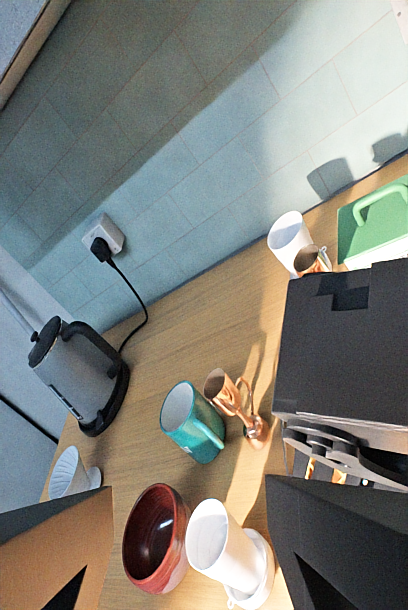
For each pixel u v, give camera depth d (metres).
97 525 0.085
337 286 0.150
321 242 0.782
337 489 0.068
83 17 0.737
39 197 1.031
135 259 1.081
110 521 0.093
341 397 0.132
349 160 0.777
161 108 0.807
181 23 0.704
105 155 0.906
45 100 0.859
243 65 0.720
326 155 0.782
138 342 1.108
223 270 0.982
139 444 0.879
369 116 0.720
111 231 1.005
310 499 0.067
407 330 0.123
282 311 0.766
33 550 0.058
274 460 0.617
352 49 0.664
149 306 1.166
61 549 0.067
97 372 0.991
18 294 1.319
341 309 0.145
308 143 0.777
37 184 1.006
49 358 0.938
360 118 0.726
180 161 0.870
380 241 0.591
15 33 0.446
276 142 0.792
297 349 0.155
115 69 0.782
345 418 0.129
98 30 0.745
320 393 0.139
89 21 0.739
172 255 1.040
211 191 0.896
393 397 0.120
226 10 0.674
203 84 0.758
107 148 0.894
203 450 0.689
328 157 0.784
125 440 0.924
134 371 1.047
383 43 0.648
